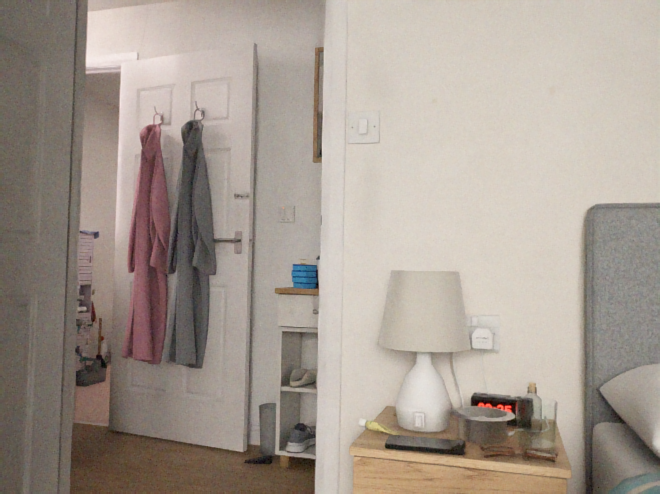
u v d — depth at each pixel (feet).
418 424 4.157
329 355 5.219
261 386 10.147
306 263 9.851
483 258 4.947
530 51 4.923
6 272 5.301
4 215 5.287
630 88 4.701
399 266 5.136
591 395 4.424
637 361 4.330
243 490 8.006
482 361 4.910
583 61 4.807
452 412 4.124
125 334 10.093
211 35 10.731
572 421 4.701
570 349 4.730
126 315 10.683
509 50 4.970
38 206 5.698
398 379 5.092
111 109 18.131
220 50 10.138
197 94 10.300
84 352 16.023
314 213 10.035
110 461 9.076
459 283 4.311
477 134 5.009
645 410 3.234
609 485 3.591
